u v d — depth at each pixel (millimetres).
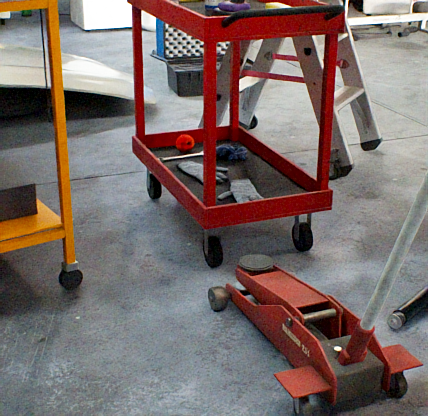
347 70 3582
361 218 2964
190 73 4480
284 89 4705
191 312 2328
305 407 1843
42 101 4196
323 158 2529
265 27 2279
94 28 6278
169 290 2449
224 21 2203
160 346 2161
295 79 3322
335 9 2226
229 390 1980
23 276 2529
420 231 2859
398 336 2214
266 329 2139
